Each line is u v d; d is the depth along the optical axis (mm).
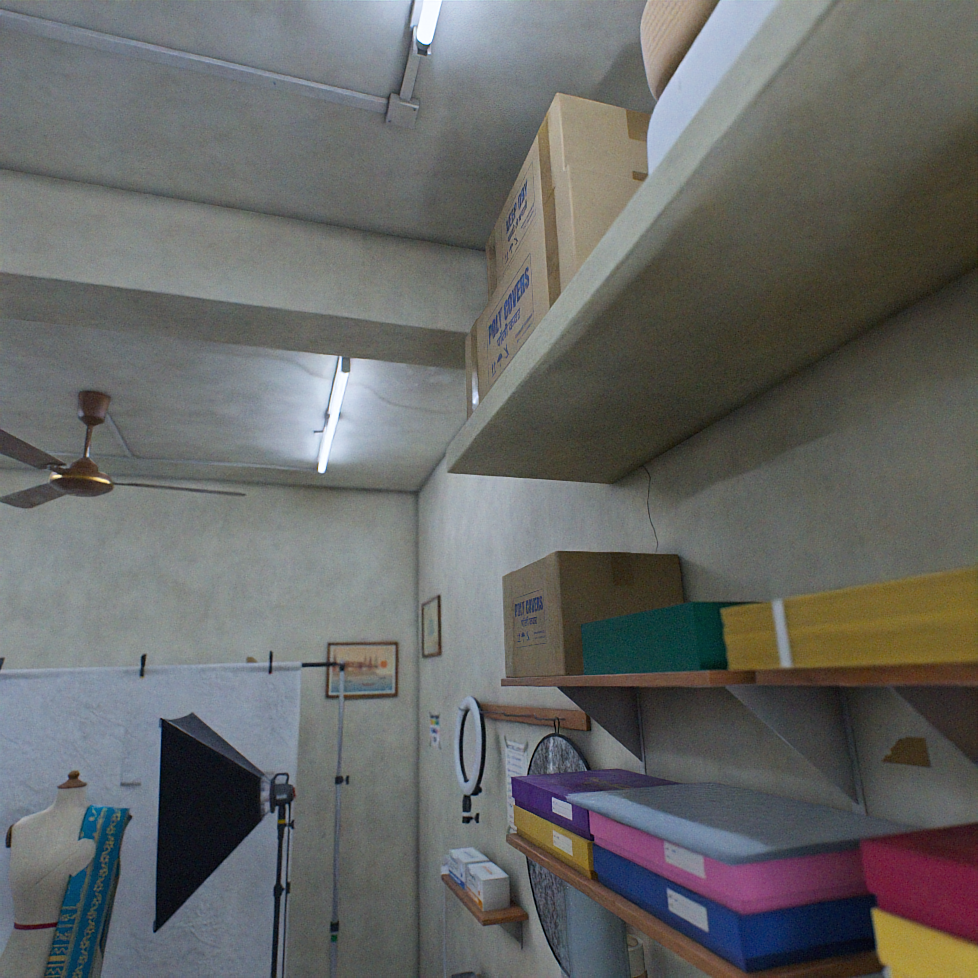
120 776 3027
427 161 1508
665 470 1471
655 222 727
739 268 813
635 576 1340
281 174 1533
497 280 1472
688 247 770
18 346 2253
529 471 1583
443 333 1742
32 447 2222
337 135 1429
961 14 504
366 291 1685
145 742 3090
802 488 1081
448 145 1465
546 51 1252
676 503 1423
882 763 913
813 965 760
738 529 1226
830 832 827
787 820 900
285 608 3695
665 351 1016
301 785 3478
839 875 806
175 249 1562
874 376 961
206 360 2389
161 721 2439
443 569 3379
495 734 2467
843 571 994
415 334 1743
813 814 933
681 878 874
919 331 896
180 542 3624
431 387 2666
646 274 819
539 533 2162
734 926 761
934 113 594
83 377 2489
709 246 769
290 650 3643
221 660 3526
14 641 3270
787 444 1119
